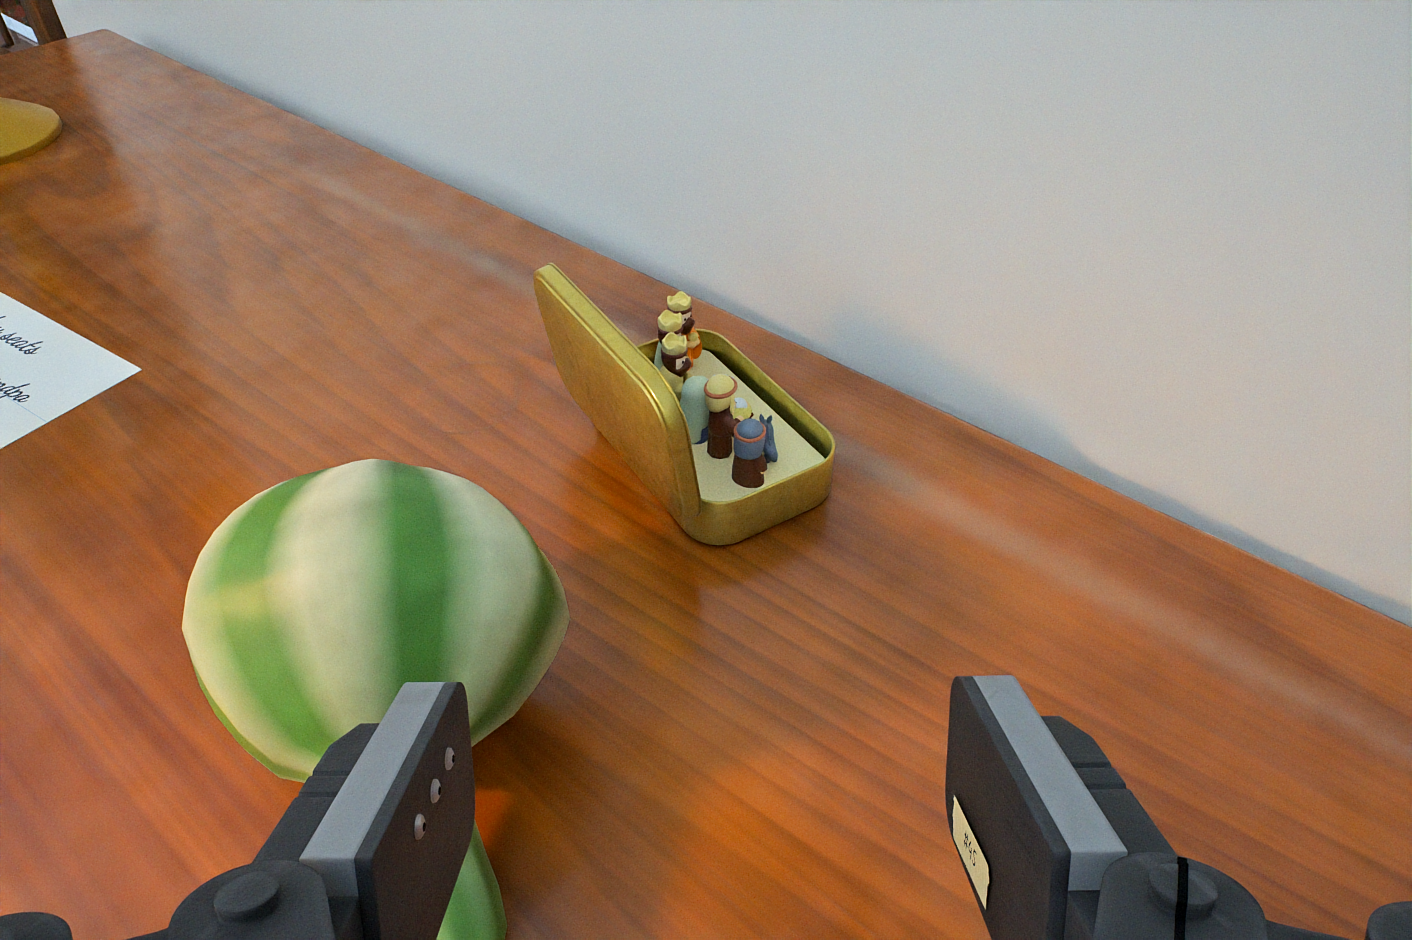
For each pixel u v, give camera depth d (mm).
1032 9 320
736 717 293
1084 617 320
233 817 270
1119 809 102
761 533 349
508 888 255
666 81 440
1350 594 350
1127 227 336
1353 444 323
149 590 331
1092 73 318
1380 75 269
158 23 748
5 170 572
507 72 508
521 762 282
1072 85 324
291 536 224
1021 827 98
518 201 559
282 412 402
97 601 328
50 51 719
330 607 216
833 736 288
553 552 343
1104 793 104
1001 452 380
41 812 272
